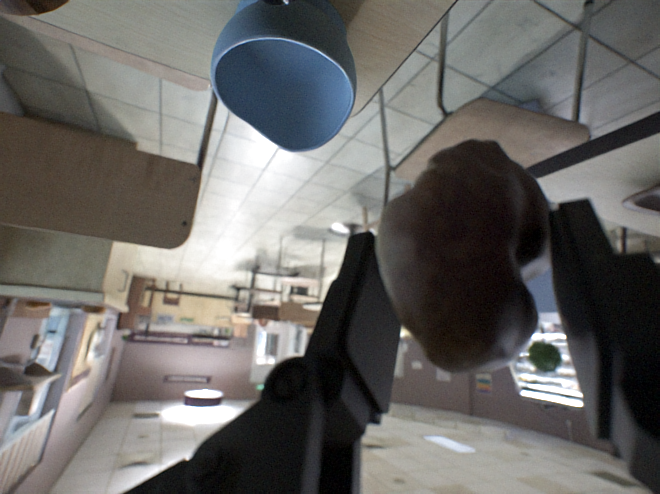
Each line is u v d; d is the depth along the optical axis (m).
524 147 0.952
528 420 9.498
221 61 0.287
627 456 0.054
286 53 0.308
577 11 1.048
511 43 1.160
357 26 0.288
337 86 0.321
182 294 9.838
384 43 0.303
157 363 9.689
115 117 1.738
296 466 0.055
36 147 0.666
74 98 1.618
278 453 0.058
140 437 6.380
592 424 0.065
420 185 0.072
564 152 0.488
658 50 1.170
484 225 0.071
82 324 4.023
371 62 0.324
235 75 0.312
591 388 0.060
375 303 0.086
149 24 0.302
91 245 1.752
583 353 0.061
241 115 0.321
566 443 8.411
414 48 0.306
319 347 0.069
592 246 0.063
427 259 0.067
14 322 2.200
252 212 2.964
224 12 0.285
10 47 1.357
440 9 0.269
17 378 2.112
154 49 0.328
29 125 0.663
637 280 0.063
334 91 0.326
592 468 6.743
